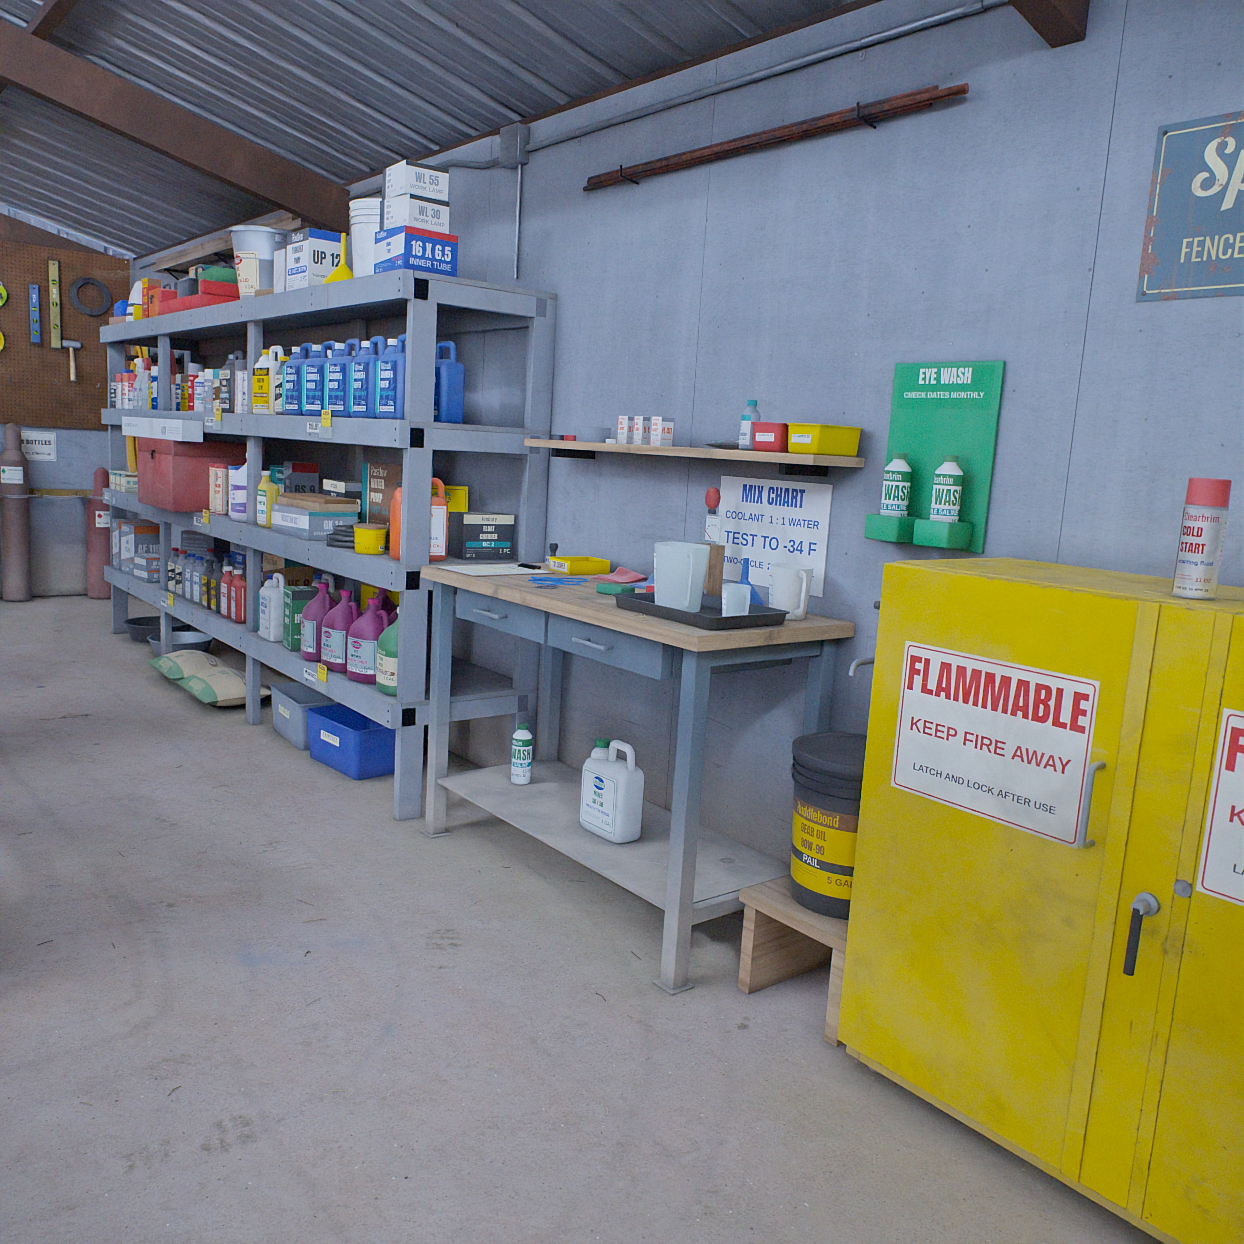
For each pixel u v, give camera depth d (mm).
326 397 3935
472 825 3707
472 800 3377
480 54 3559
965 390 2508
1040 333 2369
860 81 2709
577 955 2810
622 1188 1937
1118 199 2220
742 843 3188
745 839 3177
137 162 5699
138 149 5439
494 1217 1846
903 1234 1863
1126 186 2205
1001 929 2005
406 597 3586
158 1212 1811
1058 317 2335
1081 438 2309
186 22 3882
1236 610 1693
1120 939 1827
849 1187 1976
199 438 4955
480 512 3933
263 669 5890
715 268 3148
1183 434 2144
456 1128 2077
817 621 2788
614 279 3514
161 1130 2020
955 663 2051
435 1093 2184
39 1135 1986
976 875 2041
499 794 3433
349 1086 2190
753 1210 1901
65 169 6131
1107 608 1814
